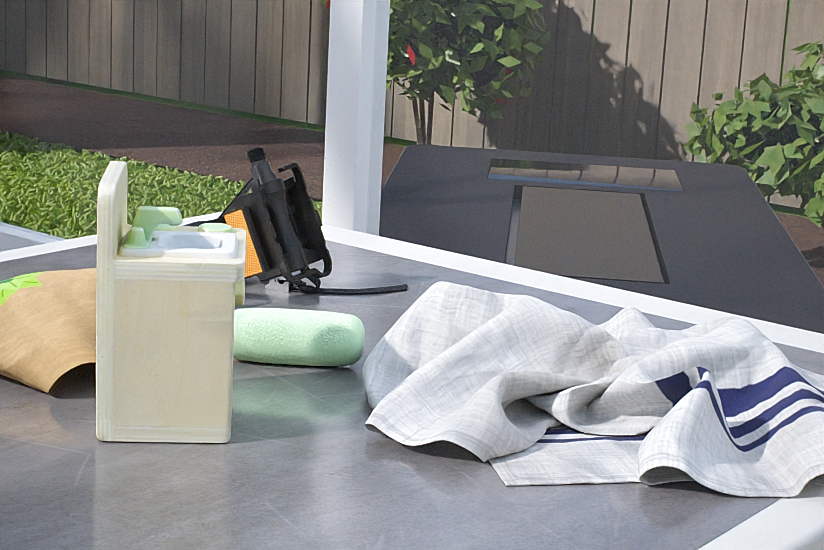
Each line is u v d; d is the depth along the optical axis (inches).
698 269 95.37
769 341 35.18
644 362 33.58
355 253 49.18
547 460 32.25
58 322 35.26
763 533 29.36
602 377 35.62
